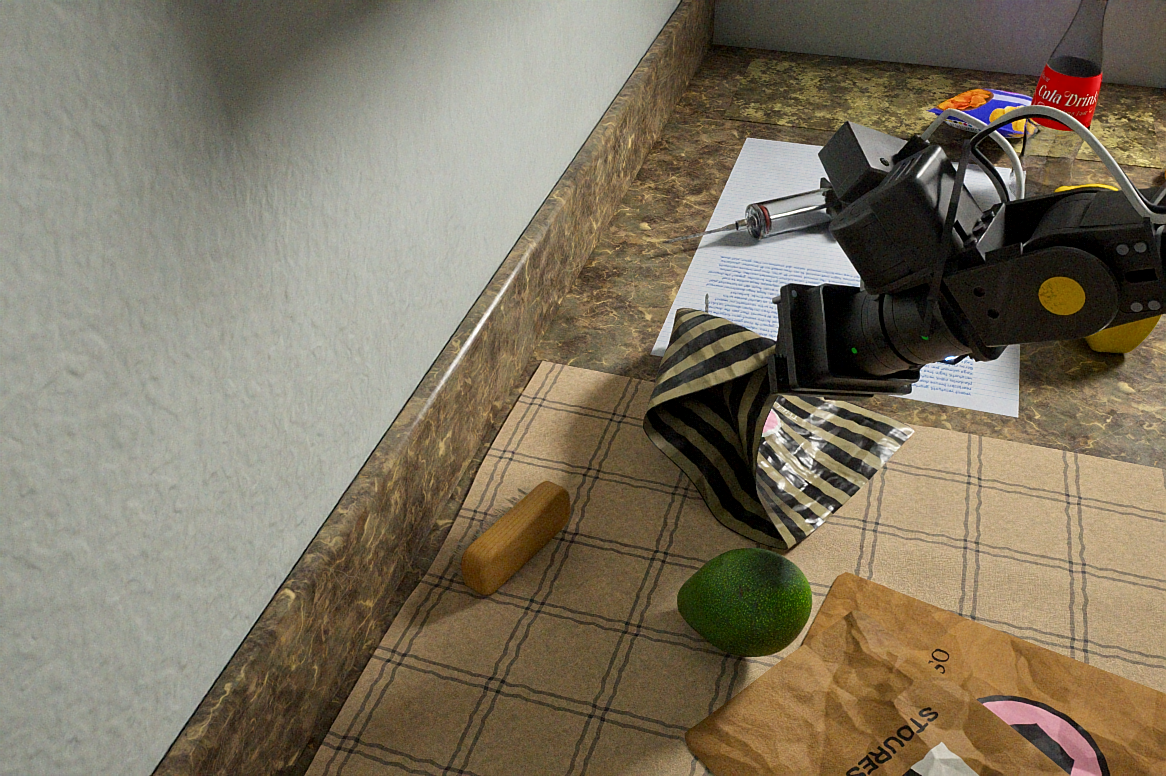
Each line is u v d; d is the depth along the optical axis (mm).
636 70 1170
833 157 742
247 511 586
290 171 569
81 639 475
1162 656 694
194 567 548
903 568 755
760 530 781
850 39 1422
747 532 780
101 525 474
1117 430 863
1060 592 735
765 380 812
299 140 572
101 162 436
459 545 782
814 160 1216
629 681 689
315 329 622
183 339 507
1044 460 834
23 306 410
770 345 809
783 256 1068
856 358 718
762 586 644
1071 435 860
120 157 446
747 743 650
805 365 726
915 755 640
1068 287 590
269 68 535
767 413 777
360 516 676
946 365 931
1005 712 662
